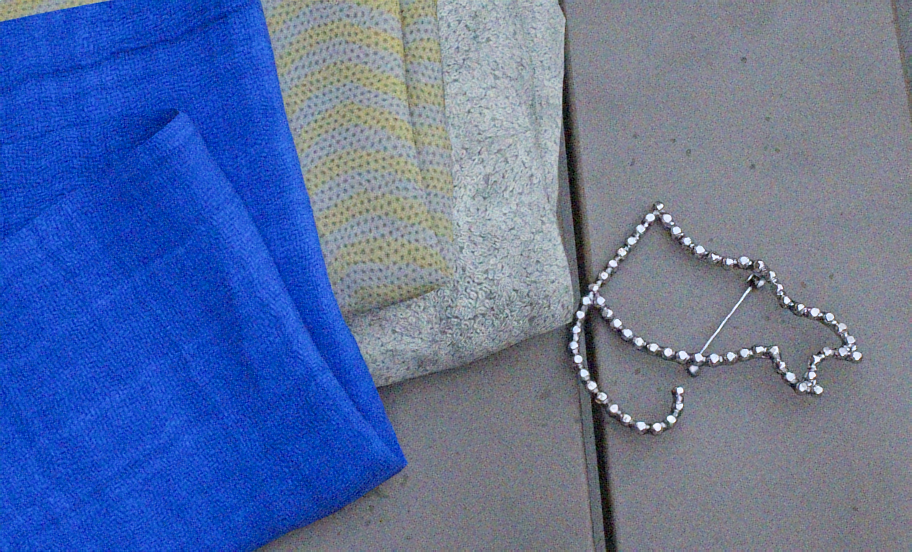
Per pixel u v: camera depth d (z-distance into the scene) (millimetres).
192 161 349
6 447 362
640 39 424
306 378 358
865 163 412
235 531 370
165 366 364
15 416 362
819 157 413
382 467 373
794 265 404
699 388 395
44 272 360
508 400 395
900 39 424
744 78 420
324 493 371
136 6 373
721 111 417
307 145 370
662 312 401
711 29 425
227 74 364
